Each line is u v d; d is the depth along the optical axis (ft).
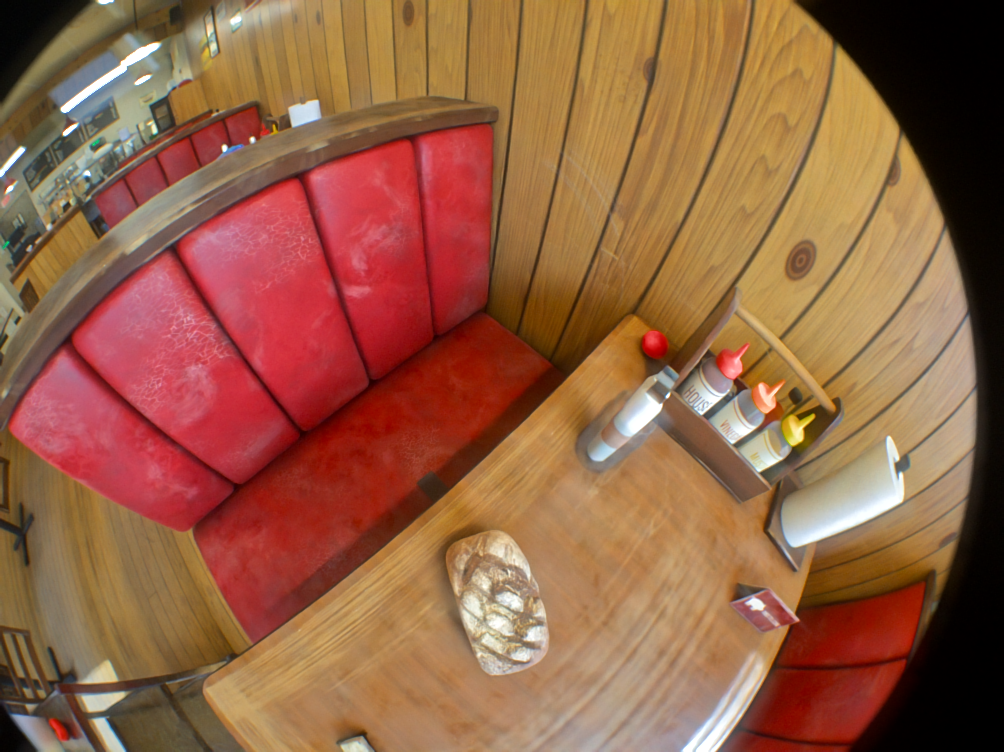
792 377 1.254
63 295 0.789
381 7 1.358
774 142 0.618
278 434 2.329
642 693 0.939
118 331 1.029
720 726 0.692
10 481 3.113
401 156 1.571
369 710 0.966
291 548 2.184
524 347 3.143
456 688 1.034
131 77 5.375
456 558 1.082
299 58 2.433
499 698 1.004
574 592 1.236
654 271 1.775
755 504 1.362
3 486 1.948
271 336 1.792
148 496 1.628
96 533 3.187
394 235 1.959
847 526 0.708
